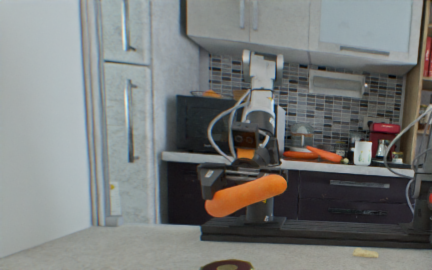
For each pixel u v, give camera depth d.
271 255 0.789
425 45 1.843
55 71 0.753
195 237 0.878
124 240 0.811
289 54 1.880
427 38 1.933
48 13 0.726
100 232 0.856
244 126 0.571
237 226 0.853
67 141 0.800
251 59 0.772
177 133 1.592
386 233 0.921
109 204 0.923
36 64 0.704
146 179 1.470
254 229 0.864
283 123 1.913
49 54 0.734
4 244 0.657
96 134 0.868
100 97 0.861
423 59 1.854
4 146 0.645
